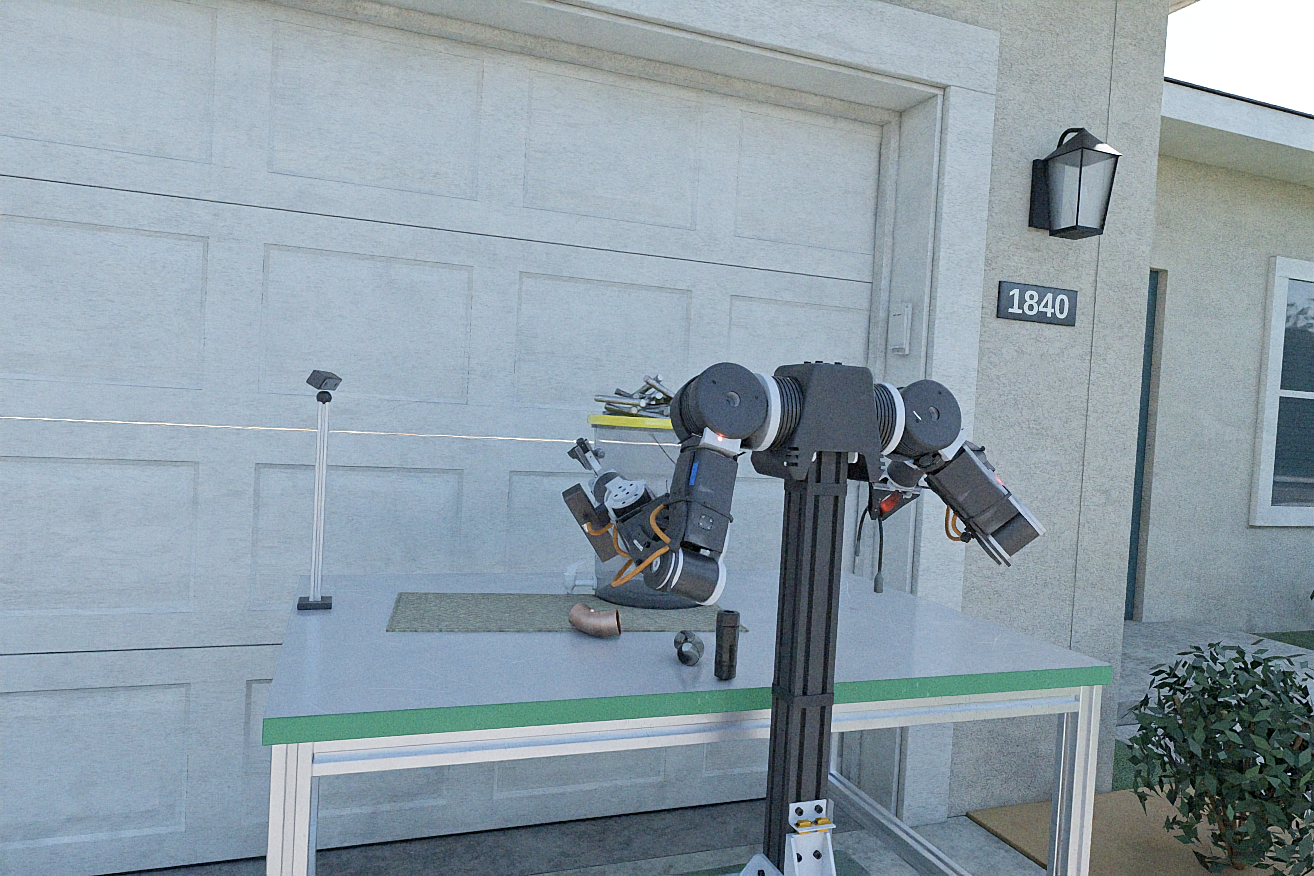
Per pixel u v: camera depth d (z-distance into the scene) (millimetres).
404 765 1118
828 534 1151
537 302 2293
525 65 2248
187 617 2036
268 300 2073
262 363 2070
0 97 1863
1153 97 2712
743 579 2124
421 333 2192
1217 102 4365
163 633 2020
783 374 1172
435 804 2263
